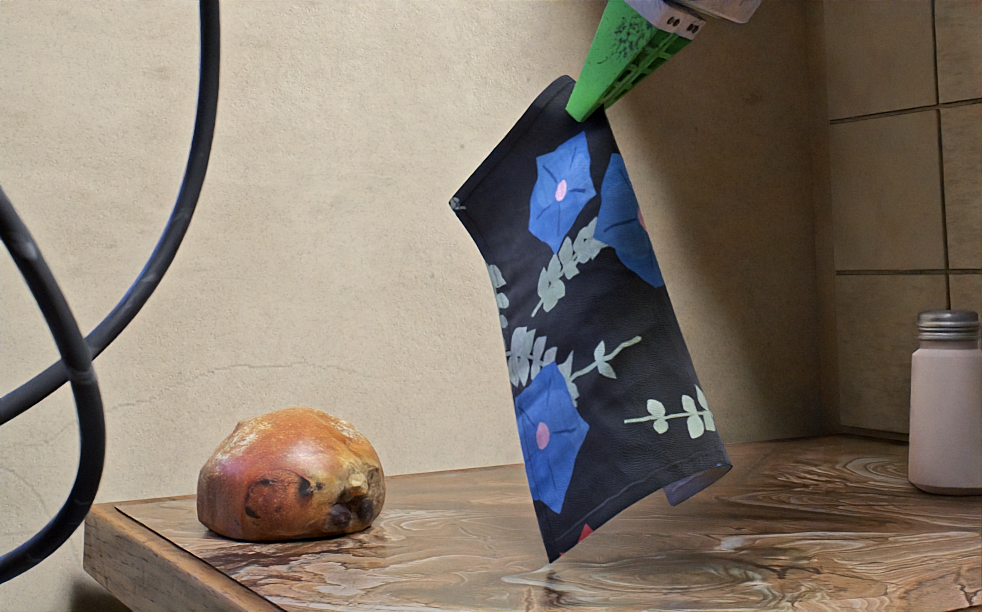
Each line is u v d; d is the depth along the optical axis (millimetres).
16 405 362
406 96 1019
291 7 982
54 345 871
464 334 1018
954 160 1058
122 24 919
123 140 909
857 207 1147
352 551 678
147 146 917
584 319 651
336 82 992
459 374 1012
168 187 921
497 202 725
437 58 1036
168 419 901
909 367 1085
